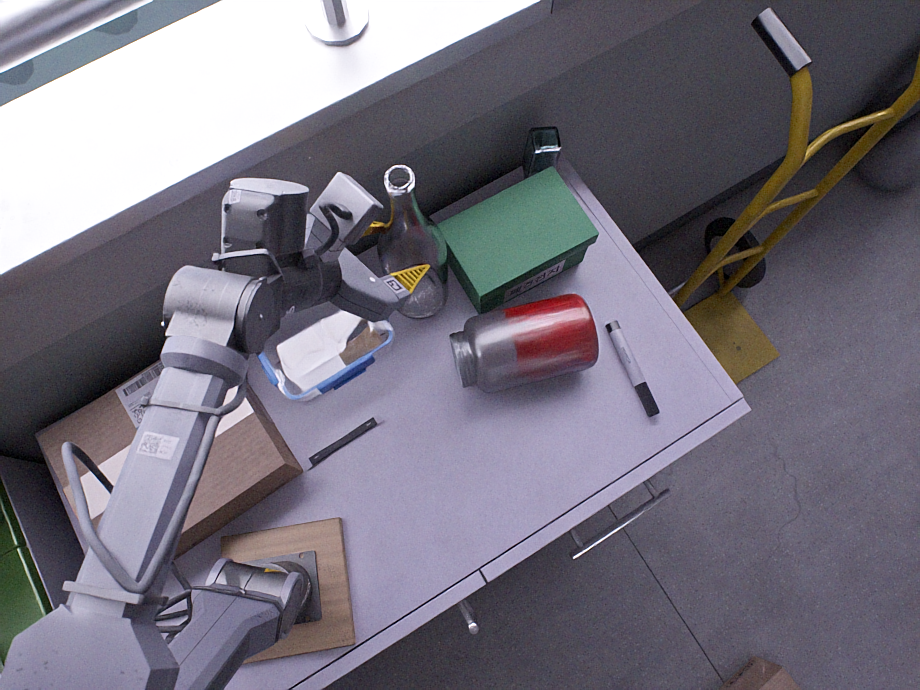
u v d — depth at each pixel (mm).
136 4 504
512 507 811
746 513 1629
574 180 944
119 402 759
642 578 1585
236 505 757
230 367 436
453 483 820
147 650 365
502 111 820
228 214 476
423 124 752
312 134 645
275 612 602
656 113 1086
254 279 464
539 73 792
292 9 657
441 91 717
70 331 718
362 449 832
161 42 646
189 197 625
